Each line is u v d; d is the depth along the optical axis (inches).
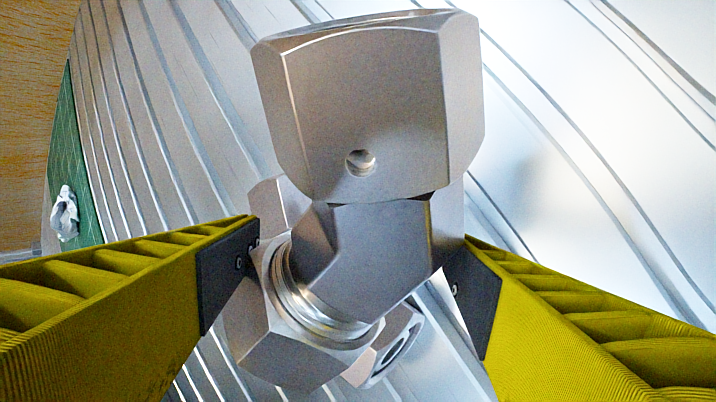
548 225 4.77
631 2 3.76
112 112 14.57
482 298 2.59
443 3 5.88
